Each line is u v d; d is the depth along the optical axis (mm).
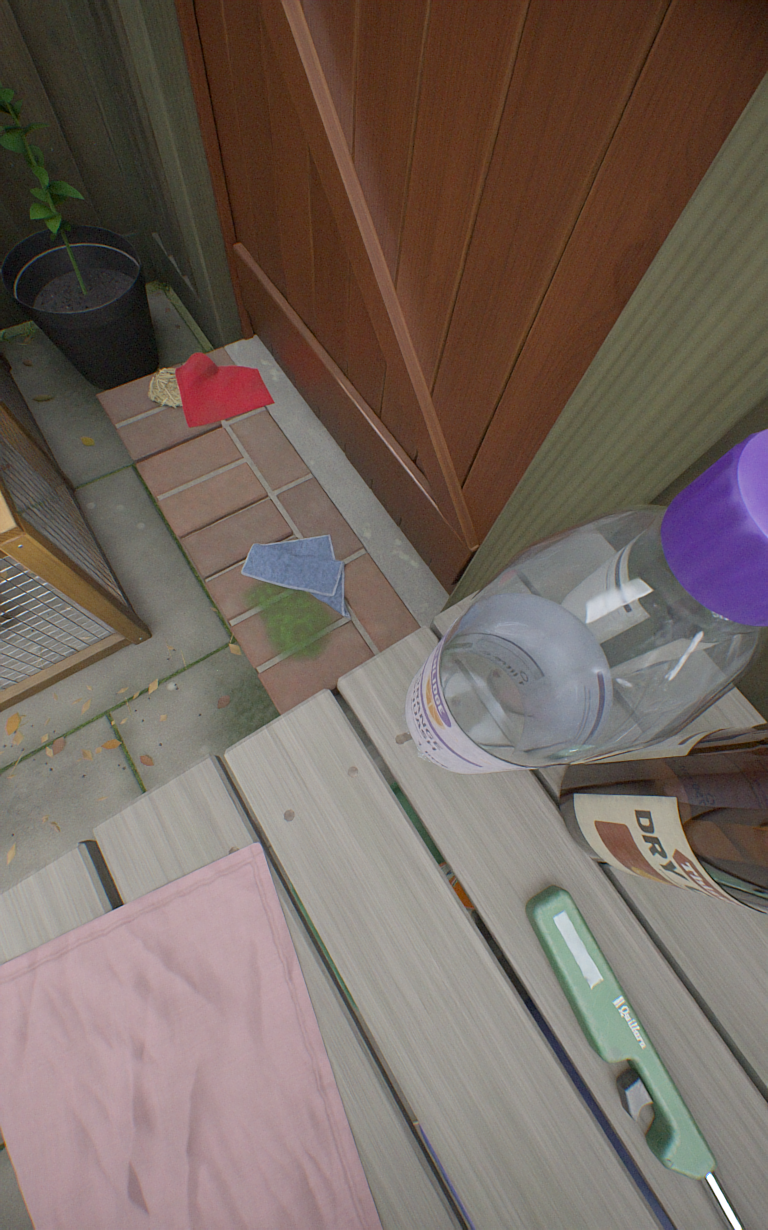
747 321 258
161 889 294
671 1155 256
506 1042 283
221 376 1160
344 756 332
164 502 1029
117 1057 264
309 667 928
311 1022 277
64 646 1060
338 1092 267
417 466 828
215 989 279
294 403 1157
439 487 755
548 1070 279
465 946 298
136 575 1133
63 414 1278
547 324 462
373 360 775
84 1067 262
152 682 1047
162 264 1410
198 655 1078
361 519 1057
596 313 415
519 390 536
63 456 1232
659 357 307
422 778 332
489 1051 280
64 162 1140
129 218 1301
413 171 509
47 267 1189
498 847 320
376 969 290
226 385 1144
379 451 876
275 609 964
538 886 314
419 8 413
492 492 677
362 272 643
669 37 289
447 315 575
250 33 626
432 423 700
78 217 1241
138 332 1197
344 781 327
